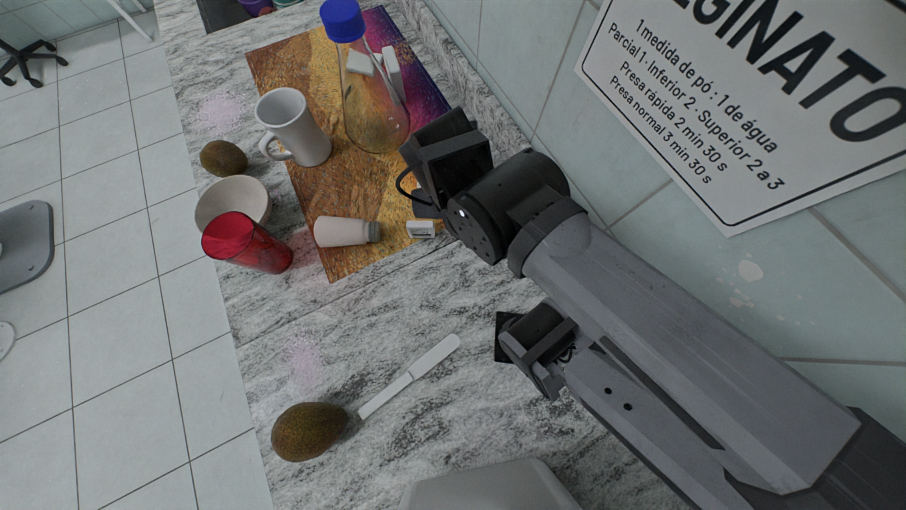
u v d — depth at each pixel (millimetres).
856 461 100
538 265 169
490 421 428
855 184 181
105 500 1143
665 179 303
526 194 181
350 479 407
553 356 325
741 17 195
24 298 1433
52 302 1423
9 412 1259
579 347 304
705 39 218
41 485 1164
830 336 231
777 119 201
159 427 1227
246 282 508
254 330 480
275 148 605
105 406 1259
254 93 658
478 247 210
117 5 1828
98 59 2004
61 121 1819
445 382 447
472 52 547
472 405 435
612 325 143
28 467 1187
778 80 192
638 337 136
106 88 1907
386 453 417
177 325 1371
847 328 219
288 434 361
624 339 140
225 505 1130
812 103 183
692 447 195
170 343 1344
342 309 488
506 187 182
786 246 232
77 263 1490
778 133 204
